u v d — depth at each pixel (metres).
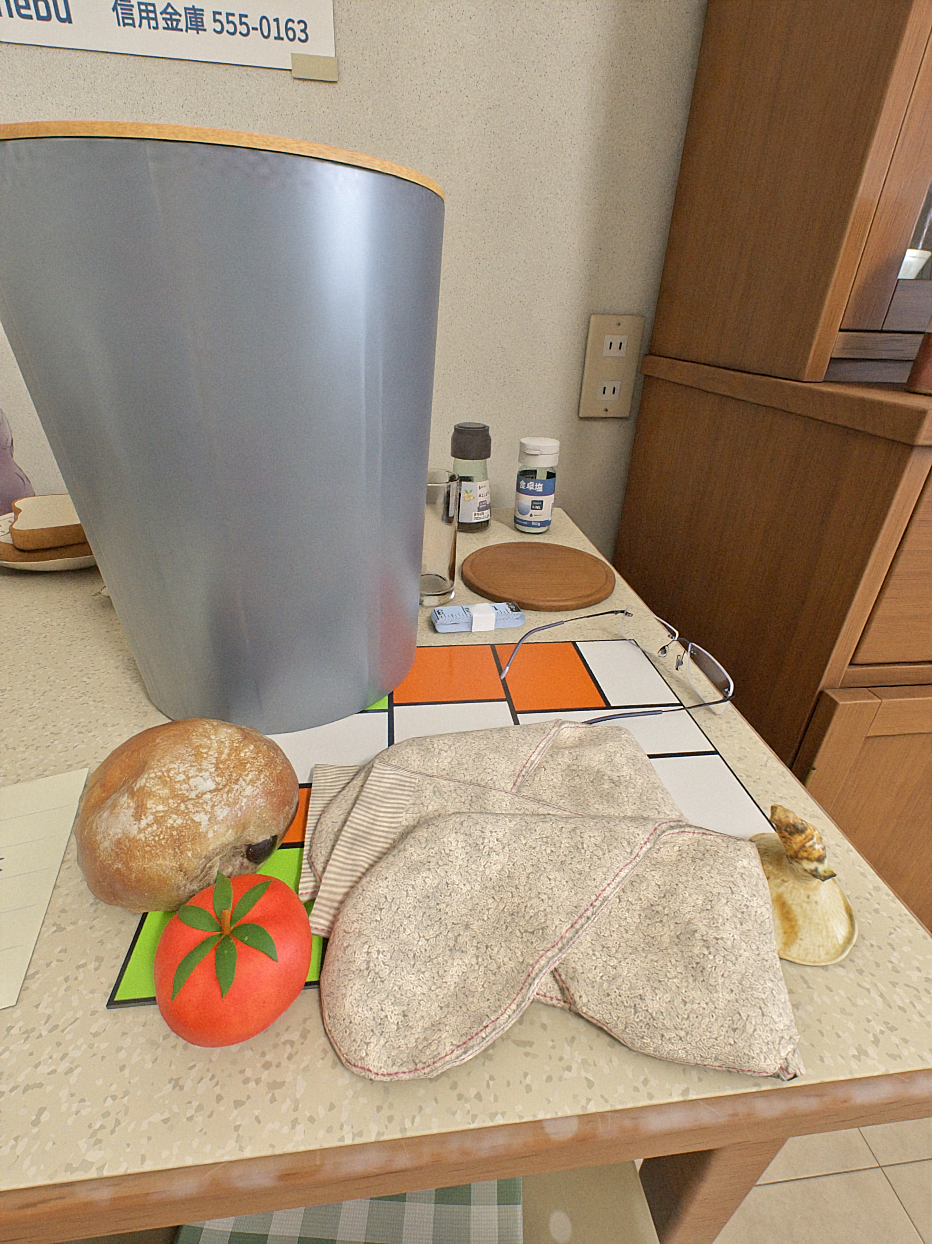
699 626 0.657
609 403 0.803
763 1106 0.209
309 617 0.335
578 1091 0.209
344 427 0.294
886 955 0.257
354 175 0.246
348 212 0.251
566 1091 0.209
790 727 0.509
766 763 0.365
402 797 0.290
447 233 0.693
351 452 0.303
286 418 0.276
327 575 0.328
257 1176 0.188
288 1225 0.341
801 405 0.472
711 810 0.326
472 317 0.740
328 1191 0.195
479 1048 0.208
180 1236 0.332
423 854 0.250
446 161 0.660
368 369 0.290
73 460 0.294
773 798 0.339
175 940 0.210
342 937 0.235
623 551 0.868
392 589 0.372
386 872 0.246
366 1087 0.208
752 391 0.535
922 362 0.425
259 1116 0.200
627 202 0.699
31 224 0.231
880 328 0.472
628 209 0.703
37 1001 0.230
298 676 0.352
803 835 0.252
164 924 0.257
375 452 0.314
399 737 0.373
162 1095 0.204
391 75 0.620
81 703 0.399
